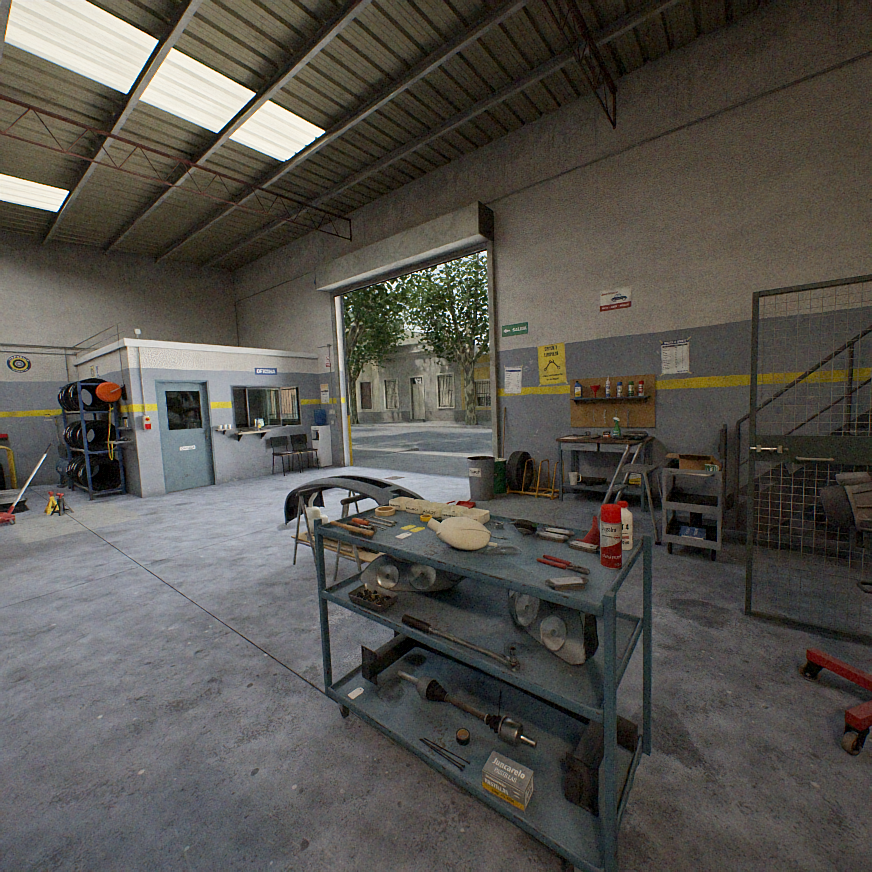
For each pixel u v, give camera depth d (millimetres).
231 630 2652
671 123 4813
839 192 4004
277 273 10286
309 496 4115
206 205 7640
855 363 4041
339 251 8730
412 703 1750
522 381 6320
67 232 8377
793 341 4314
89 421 7337
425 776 1566
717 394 4772
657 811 1399
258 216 8303
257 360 8380
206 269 11108
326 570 3544
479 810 1428
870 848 1261
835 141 3989
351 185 7015
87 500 6837
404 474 8003
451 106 5404
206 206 7678
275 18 3953
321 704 1964
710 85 4554
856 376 4045
